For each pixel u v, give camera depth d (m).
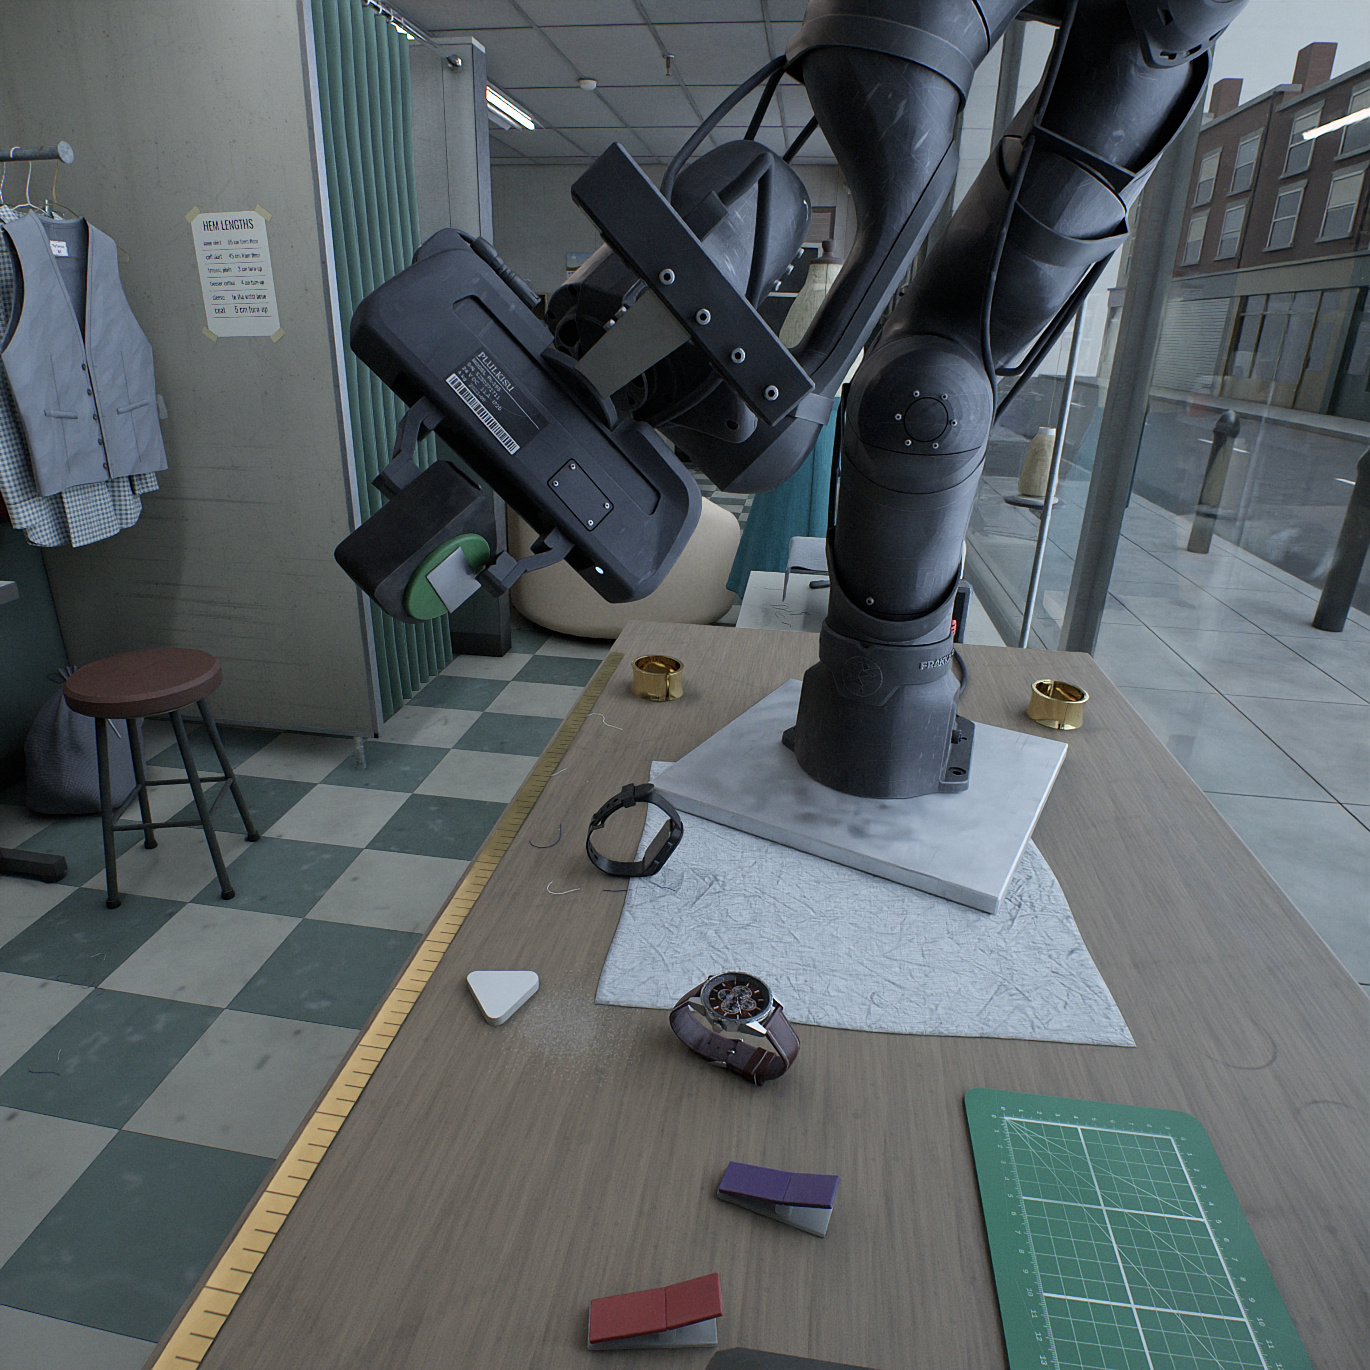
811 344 0.563
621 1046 0.524
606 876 0.688
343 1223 0.413
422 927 2.014
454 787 2.630
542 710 3.173
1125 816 0.793
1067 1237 0.411
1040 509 1.296
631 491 0.468
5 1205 1.329
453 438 0.447
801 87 5.451
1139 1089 0.500
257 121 2.053
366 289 2.406
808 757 0.821
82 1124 1.478
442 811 2.498
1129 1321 0.374
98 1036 1.667
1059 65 0.552
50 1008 1.729
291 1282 0.385
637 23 4.375
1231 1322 0.373
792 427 0.562
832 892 0.675
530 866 0.698
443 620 3.142
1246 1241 0.409
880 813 0.756
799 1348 0.366
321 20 2.046
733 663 1.135
